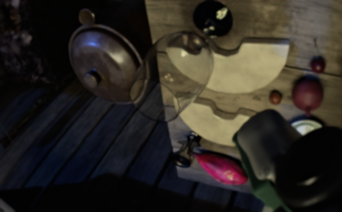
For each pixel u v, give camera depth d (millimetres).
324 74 395
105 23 684
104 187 837
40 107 1096
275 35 392
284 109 478
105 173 884
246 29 408
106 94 802
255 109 509
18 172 913
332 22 329
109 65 711
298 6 341
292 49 394
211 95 532
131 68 714
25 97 1356
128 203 781
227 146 615
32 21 961
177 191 797
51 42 1102
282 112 485
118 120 1096
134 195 803
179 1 421
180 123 626
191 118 563
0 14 880
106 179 863
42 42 1048
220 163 608
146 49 734
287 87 445
